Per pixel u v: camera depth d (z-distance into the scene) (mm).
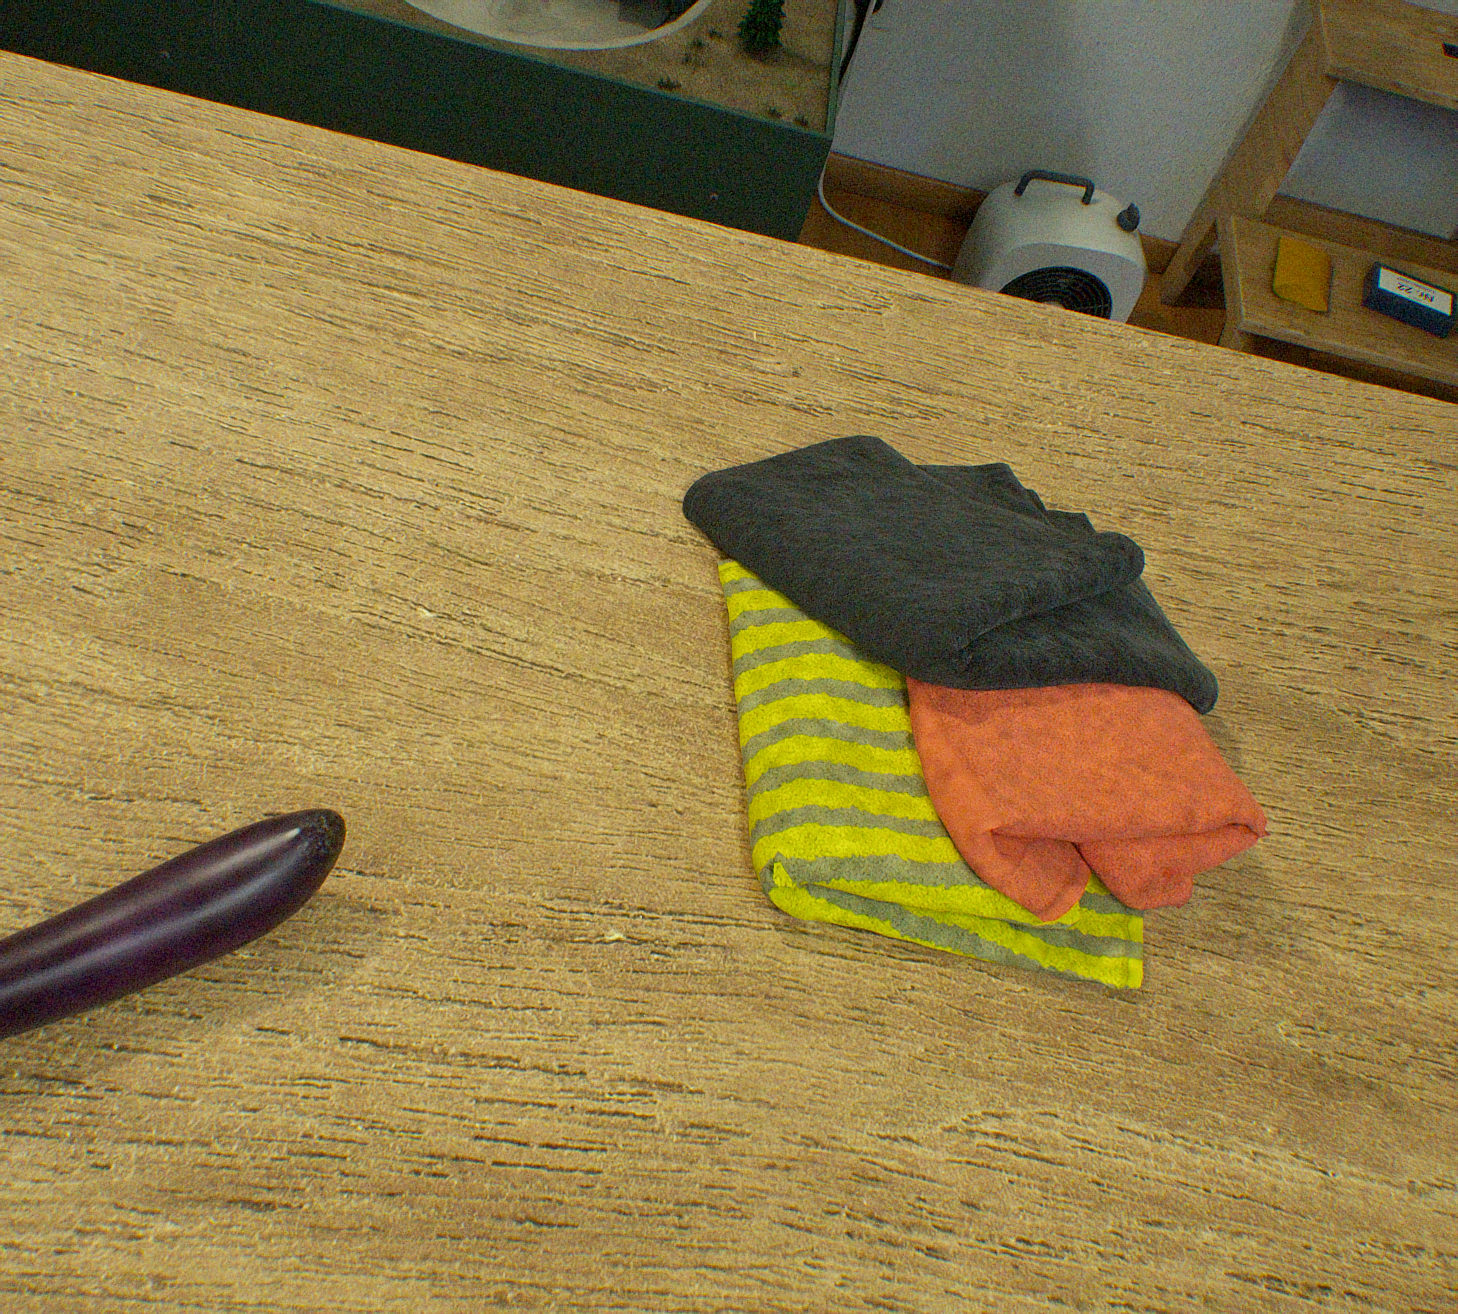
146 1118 760
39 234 1037
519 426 1037
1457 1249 868
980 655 903
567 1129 800
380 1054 800
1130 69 2453
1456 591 1140
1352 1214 866
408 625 938
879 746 921
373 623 934
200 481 961
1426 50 2240
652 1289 767
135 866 825
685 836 902
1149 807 892
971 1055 868
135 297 1026
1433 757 1052
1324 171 2545
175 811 846
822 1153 821
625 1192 789
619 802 905
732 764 934
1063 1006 896
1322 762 1030
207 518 948
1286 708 1048
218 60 1269
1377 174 2541
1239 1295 828
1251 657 1065
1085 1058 882
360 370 1034
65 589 902
